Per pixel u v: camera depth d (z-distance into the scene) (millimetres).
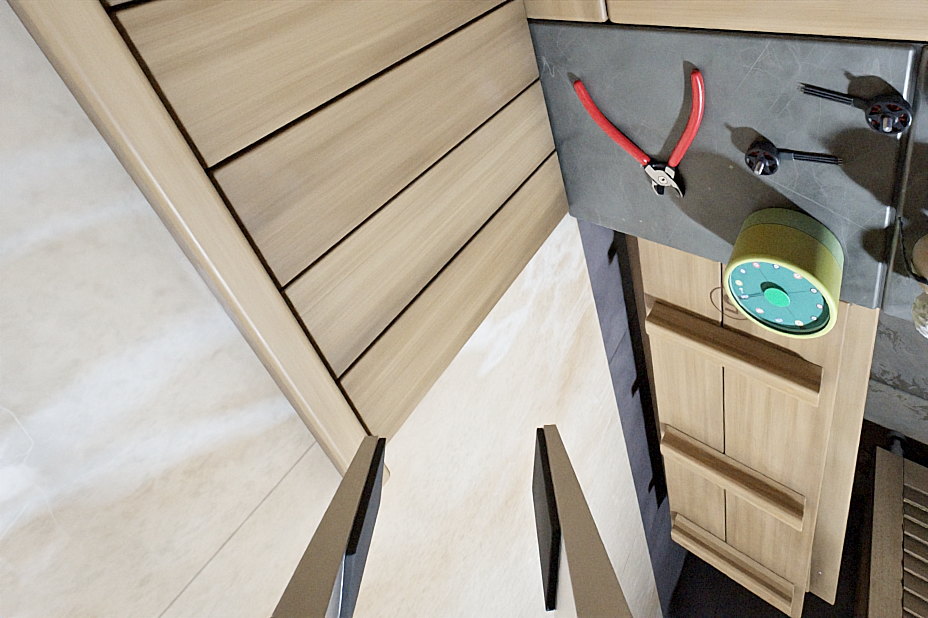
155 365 261
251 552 314
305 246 313
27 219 215
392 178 366
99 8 207
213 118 263
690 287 611
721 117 426
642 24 429
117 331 246
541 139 529
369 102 343
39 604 231
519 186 508
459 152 424
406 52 366
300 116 310
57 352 228
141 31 233
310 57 304
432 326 416
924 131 345
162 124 229
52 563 233
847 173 390
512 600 591
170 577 276
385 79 352
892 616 913
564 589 98
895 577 957
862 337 585
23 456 221
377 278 363
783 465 681
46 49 203
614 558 870
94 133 231
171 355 266
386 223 366
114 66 213
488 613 550
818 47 356
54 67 212
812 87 372
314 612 85
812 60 363
